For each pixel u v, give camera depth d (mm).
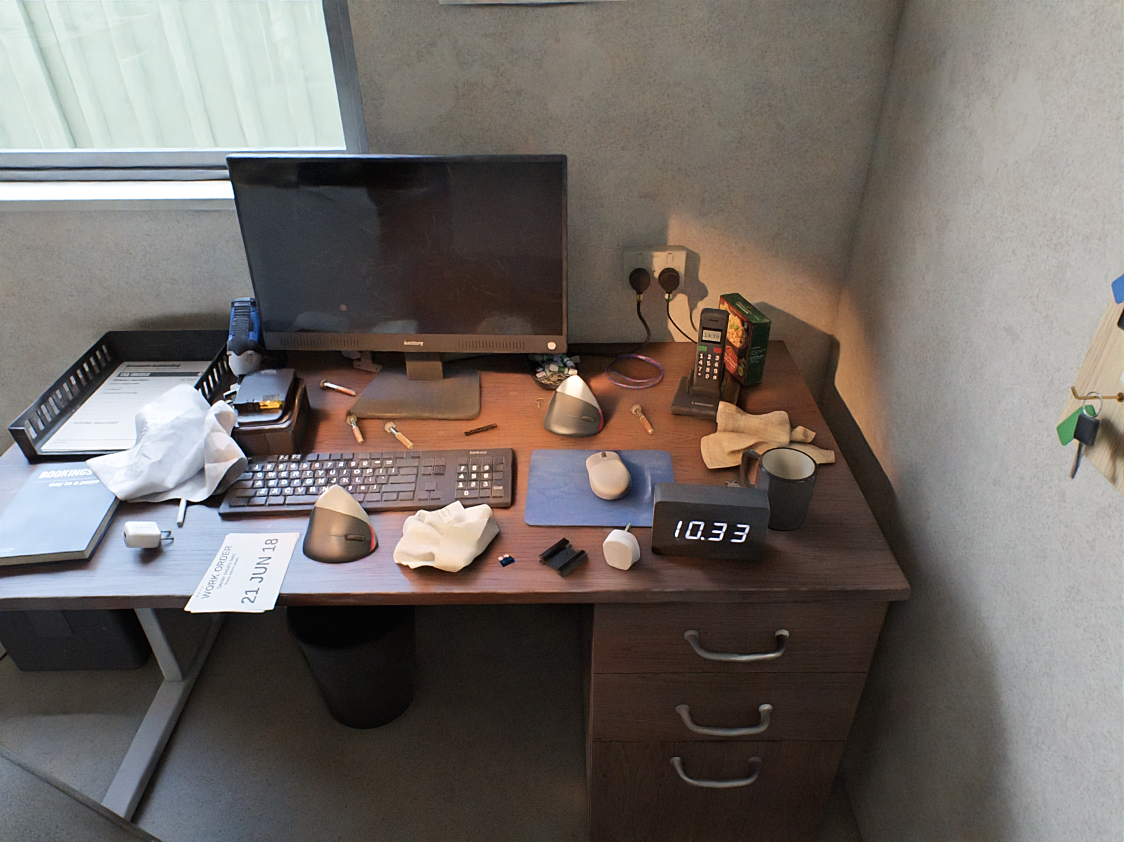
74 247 1509
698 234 1489
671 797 1345
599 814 1376
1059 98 882
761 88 1344
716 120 1373
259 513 1172
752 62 1321
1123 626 791
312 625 1706
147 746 1635
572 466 1259
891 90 1318
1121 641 794
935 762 1192
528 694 1768
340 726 1709
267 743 1679
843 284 1545
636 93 1348
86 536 1113
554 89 1345
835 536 1118
